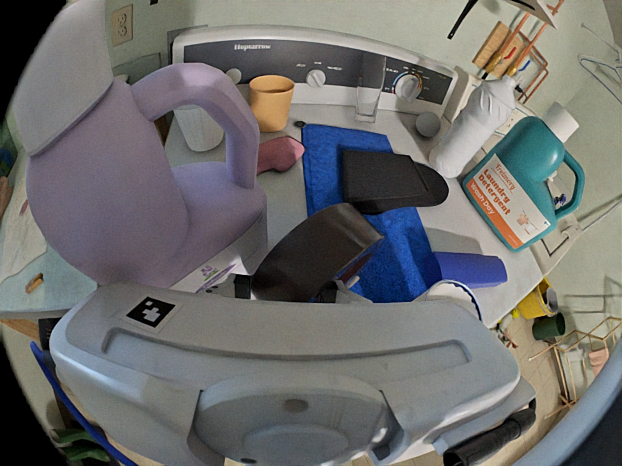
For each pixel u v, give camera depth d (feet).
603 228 3.431
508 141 1.141
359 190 1.131
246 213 0.499
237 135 0.391
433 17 1.629
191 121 0.800
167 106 0.217
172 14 0.781
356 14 1.485
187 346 0.188
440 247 1.205
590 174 3.556
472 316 0.363
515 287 1.266
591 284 3.796
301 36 1.097
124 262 0.237
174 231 0.329
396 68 1.530
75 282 0.443
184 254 0.369
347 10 1.424
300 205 1.051
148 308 0.210
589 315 3.781
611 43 1.456
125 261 0.238
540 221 1.133
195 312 0.244
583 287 4.023
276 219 0.975
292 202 1.045
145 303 0.216
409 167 1.371
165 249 0.320
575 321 4.181
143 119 0.192
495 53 2.115
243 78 1.158
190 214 0.401
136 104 0.175
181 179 0.432
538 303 4.618
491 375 0.213
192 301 0.264
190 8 0.833
